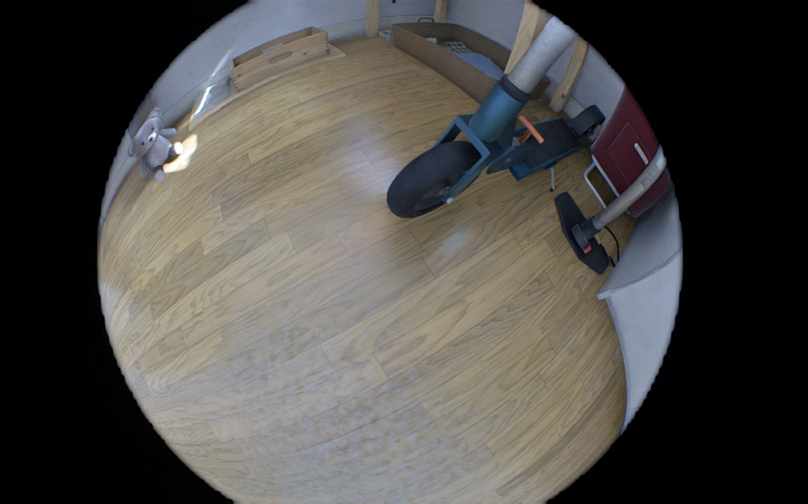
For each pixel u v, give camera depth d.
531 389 0.415
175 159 0.594
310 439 0.374
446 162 0.347
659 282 0.235
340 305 0.466
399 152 0.587
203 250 0.489
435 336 0.453
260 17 0.491
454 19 0.843
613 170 0.460
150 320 0.415
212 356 0.412
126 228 0.501
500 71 0.771
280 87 0.696
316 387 0.413
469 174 0.362
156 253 0.479
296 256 0.494
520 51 0.376
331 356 0.434
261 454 0.345
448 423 0.396
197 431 0.332
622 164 0.403
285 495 0.301
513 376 0.427
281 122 0.624
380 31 0.908
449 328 0.459
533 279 0.495
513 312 0.471
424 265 0.497
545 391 0.412
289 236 0.507
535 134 0.403
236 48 0.600
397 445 0.379
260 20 0.513
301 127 0.614
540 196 0.568
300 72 0.732
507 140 0.365
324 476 0.341
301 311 0.459
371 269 0.491
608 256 0.524
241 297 0.460
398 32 0.704
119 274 0.440
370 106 0.647
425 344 0.448
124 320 0.391
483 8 0.617
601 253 0.507
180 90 0.564
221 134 0.619
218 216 0.519
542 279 0.495
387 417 0.399
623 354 0.420
